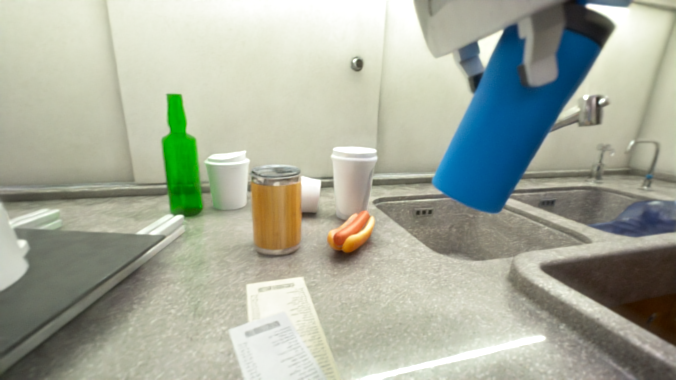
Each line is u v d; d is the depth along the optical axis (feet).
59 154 2.165
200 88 2.238
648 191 2.943
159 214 1.923
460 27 0.846
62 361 0.830
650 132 3.637
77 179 2.239
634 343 0.842
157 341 0.910
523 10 0.602
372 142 2.747
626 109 3.557
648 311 1.711
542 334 0.993
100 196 2.204
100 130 2.195
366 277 1.290
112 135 2.224
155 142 2.253
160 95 2.178
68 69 2.047
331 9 2.340
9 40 1.924
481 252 2.608
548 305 1.079
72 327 0.954
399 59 2.676
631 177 3.589
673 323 1.834
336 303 1.113
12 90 1.995
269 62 2.321
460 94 2.946
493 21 0.701
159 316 1.016
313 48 2.382
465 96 2.967
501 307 1.123
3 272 0.947
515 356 0.899
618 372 0.856
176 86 2.191
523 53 0.745
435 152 3.049
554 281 1.127
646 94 3.581
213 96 2.277
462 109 2.999
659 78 3.536
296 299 1.126
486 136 0.818
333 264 1.387
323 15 2.336
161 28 2.071
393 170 2.970
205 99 2.267
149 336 0.928
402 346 0.923
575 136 3.447
